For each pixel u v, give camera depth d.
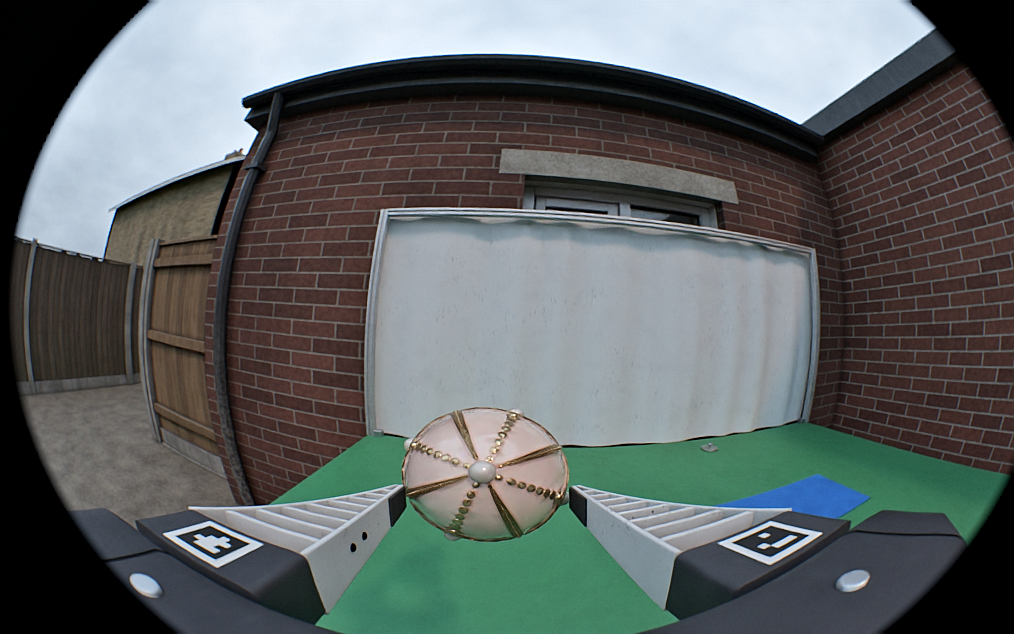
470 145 1.193
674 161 1.246
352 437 1.071
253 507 0.051
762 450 0.851
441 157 1.181
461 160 1.185
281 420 1.051
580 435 1.075
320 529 0.053
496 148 1.198
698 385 1.094
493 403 1.066
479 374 1.089
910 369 0.737
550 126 1.222
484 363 1.089
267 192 1.123
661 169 1.234
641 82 1.114
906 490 0.261
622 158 1.228
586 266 1.127
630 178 1.220
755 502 0.522
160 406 1.148
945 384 0.486
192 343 1.220
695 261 1.126
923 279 0.689
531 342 1.092
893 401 0.804
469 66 1.069
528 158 1.200
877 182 0.892
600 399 1.076
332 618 0.168
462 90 1.183
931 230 0.595
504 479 0.104
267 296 1.091
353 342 1.104
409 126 1.186
